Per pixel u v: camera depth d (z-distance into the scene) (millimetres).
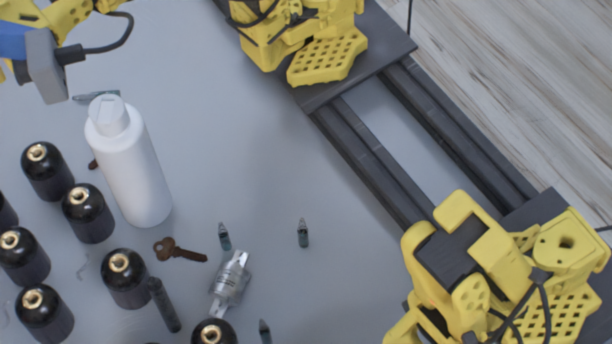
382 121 925
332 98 901
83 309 841
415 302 658
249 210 883
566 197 1826
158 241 868
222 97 950
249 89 954
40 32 592
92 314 838
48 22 637
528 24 2045
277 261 855
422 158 901
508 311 671
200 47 984
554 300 764
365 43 914
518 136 1902
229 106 944
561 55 1998
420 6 2086
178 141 926
